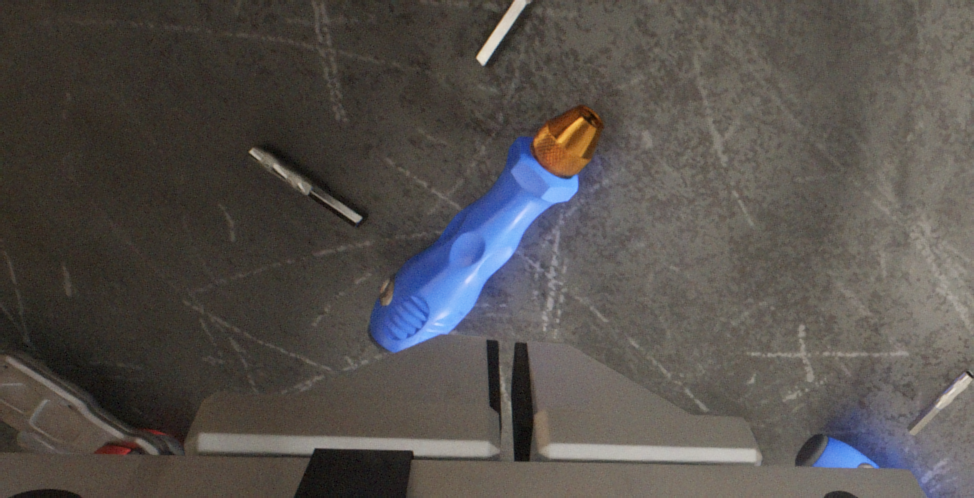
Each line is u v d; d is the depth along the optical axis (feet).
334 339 0.833
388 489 0.284
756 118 0.684
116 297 0.816
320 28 0.659
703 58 0.659
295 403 0.336
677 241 0.752
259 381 0.868
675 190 0.724
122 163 0.733
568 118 0.648
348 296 0.803
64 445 0.876
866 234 0.740
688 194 0.726
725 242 0.751
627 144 0.702
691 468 0.371
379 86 0.683
